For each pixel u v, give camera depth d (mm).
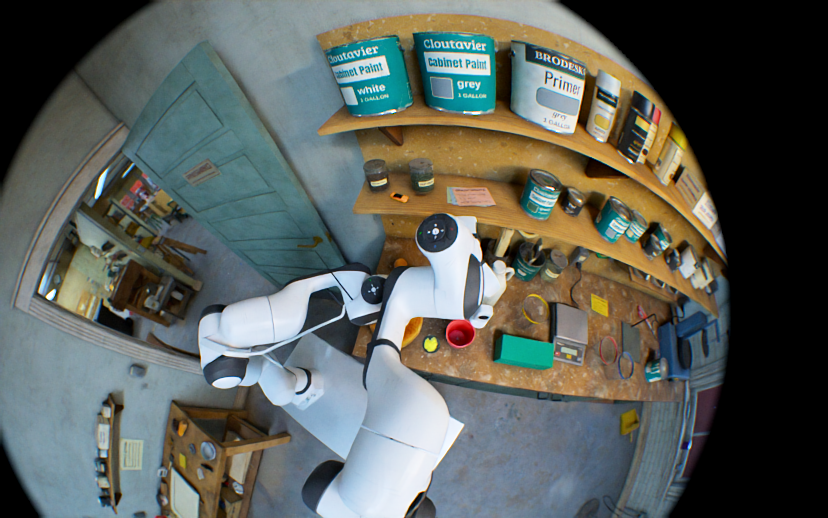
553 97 148
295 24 209
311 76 404
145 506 743
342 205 1016
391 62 237
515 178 517
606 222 329
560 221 442
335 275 565
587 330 570
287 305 454
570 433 1017
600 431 877
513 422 1254
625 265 428
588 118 160
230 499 1217
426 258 977
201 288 2920
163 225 5417
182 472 958
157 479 954
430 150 561
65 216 349
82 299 3770
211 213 1109
